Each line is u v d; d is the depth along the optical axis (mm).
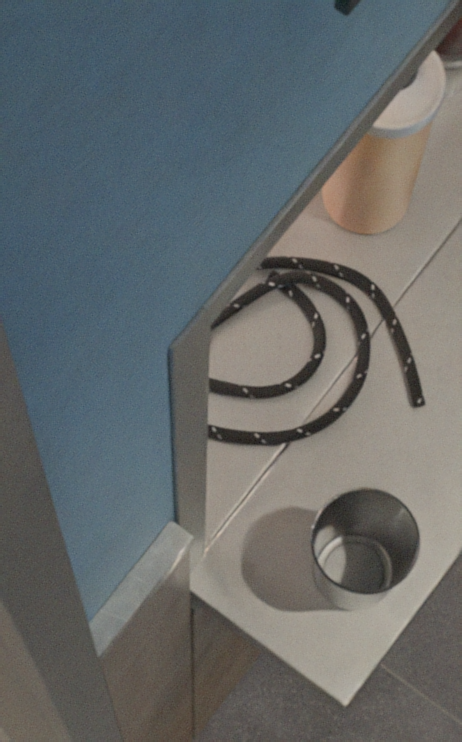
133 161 798
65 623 1180
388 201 1695
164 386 1122
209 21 767
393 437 1707
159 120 793
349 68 1023
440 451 1703
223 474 1695
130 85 734
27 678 1288
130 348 994
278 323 1740
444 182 1785
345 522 1644
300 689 2583
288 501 1688
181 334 1069
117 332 951
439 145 1797
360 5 959
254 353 1731
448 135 1801
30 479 878
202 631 1858
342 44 977
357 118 1111
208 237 990
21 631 1078
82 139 725
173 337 1063
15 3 590
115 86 720
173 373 1105
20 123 659
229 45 811
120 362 995
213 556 1672
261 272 1755
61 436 985
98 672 1421
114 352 971
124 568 1388
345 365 1728
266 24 839
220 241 1018
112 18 671
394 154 1595
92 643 1314
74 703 1415
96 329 914
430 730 2566
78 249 809
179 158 854
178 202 898
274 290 1750
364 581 1664
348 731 2565
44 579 1043
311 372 1715
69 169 734
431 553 1674
